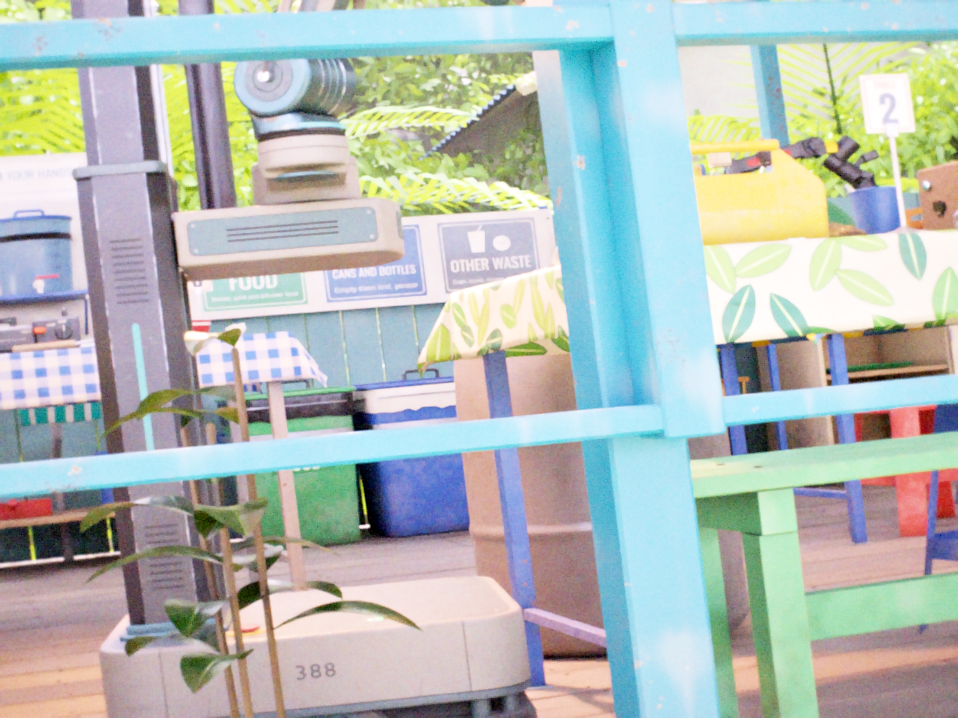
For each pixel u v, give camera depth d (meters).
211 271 2.280
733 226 2.232
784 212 2.253
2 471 1.437
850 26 1.678
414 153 18.001
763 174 2.248
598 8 1.605
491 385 2.751
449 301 2.785
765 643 1.827
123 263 2.137
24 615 4.356
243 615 2.274
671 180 1.614
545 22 1.589
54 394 3.750
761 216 2.244
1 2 13.086
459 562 4.750
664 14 1.619
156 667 2.028
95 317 2.149
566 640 2.986
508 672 2.081
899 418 4.441
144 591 2.132
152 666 2.028
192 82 2.412
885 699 2.426
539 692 2.719
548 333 2.323
